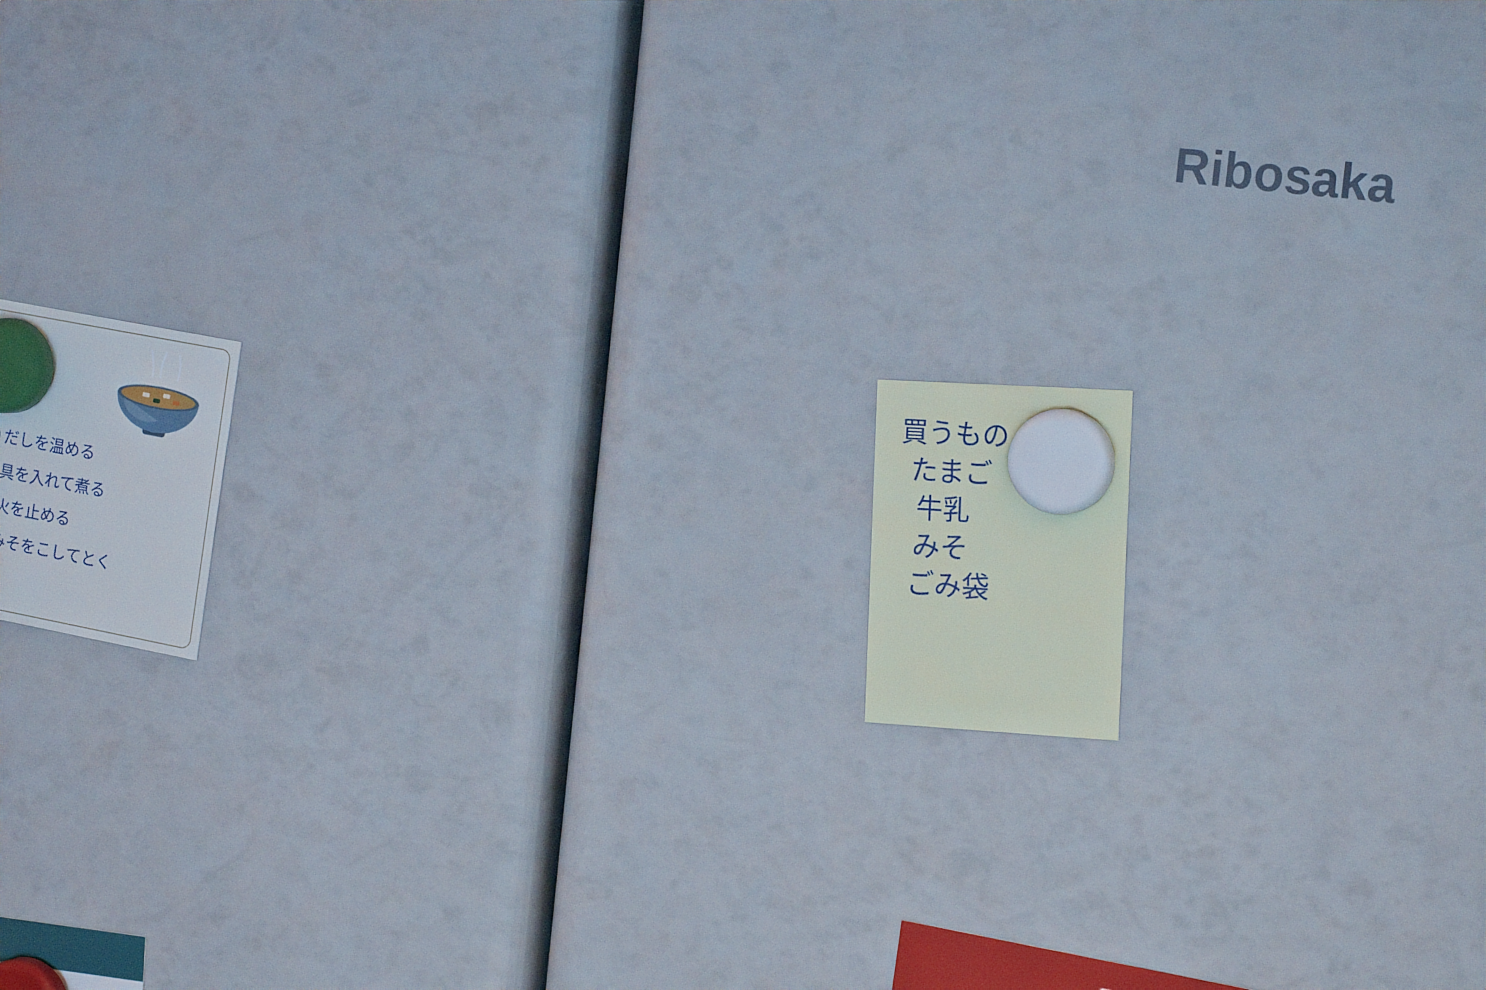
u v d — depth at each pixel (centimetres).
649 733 114.1
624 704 114.3
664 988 114.3
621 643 114.2
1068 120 109.1
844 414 111.6
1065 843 110.0
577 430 115.0
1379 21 106.0
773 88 111.9
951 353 110.5
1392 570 106.6
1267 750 108.0
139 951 119.9
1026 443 108.7
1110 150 108.7
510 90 114.6
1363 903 107.3
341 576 117.2
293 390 117.4
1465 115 105.4
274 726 118.1
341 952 117.7
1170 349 108.4
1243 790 108.2
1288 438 107.4
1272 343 107.4
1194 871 108.8
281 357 117.5
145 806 119.7
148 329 118.9
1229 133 107.6
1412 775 106.7
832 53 111.3
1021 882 110.5
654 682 114.0
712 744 113.4
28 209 120.2
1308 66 106.7
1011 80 109.6
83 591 120.1
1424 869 106.7
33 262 120.2
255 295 117.7
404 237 116.0
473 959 116.3
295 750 117.9
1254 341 107.6
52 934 120.9
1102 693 109.4
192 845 119.3
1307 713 107.6
